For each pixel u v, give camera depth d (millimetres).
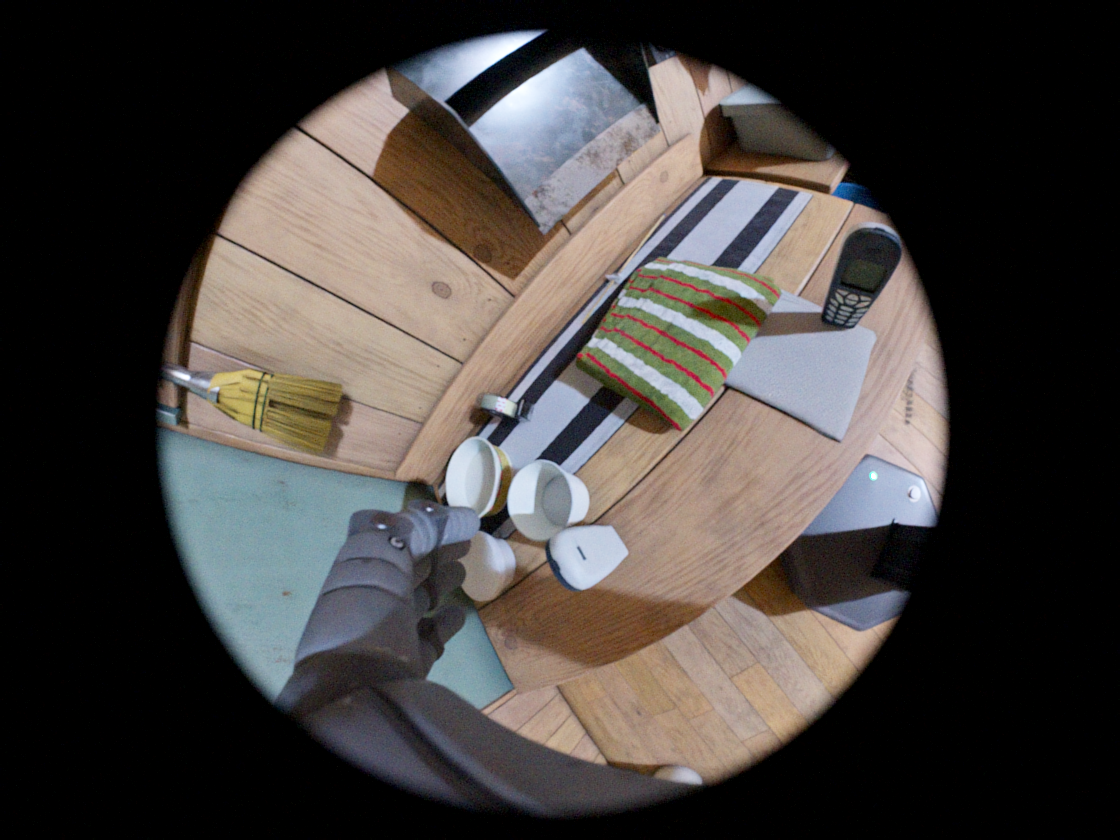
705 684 599
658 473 243
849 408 140
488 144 156
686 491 221
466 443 391
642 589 214
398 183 172
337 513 300
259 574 154
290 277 168
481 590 281
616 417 290
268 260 145
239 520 169
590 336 350
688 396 216
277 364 210
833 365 155
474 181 209
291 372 228
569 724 747
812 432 161
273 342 193
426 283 269
